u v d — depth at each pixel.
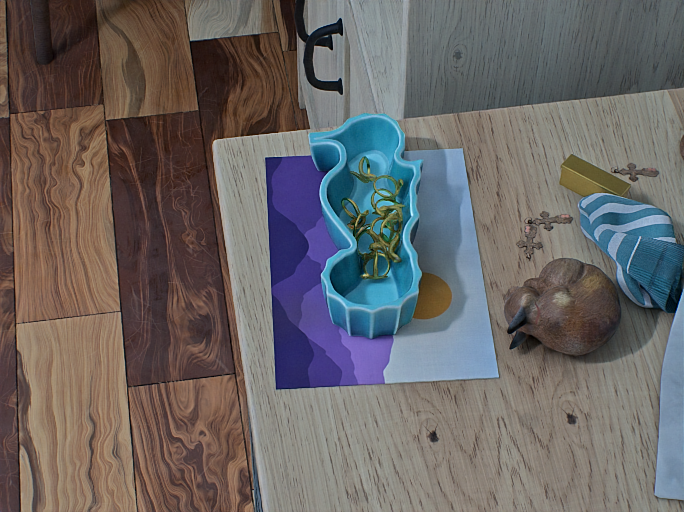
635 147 1.264
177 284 2.275
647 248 1.138
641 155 1.259
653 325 1.148
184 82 2.546
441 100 1.423
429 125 1.280
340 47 1.859
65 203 2.376
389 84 1.627
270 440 1.083
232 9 2.661
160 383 2.163
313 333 1.141
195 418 2.125
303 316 1.151
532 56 1.398
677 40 1.411
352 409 1.100
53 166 2.426
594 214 1.172
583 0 1.356
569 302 1.104
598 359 1.128
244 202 1.226
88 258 2.306
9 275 2.285
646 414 1.098
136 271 2.291
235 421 2.121
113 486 2.056
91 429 2.113
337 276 1.143
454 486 1.060
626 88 1.449
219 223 2.351
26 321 2.231
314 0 2.170
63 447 2.095
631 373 1.120
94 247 2.320
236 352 2.196
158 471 2.071
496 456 1.075
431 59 1.382
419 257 1.188
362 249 1.182
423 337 1.139
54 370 2.176
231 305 2.250
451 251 1.192
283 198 1.227
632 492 1.057
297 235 1.202
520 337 1.122
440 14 1.343
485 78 1.410
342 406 1.102
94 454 2.088
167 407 2.136
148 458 2.083
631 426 1.091
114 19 2.644
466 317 1.151
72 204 2.375
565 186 1.235
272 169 1.247
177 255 2.310
